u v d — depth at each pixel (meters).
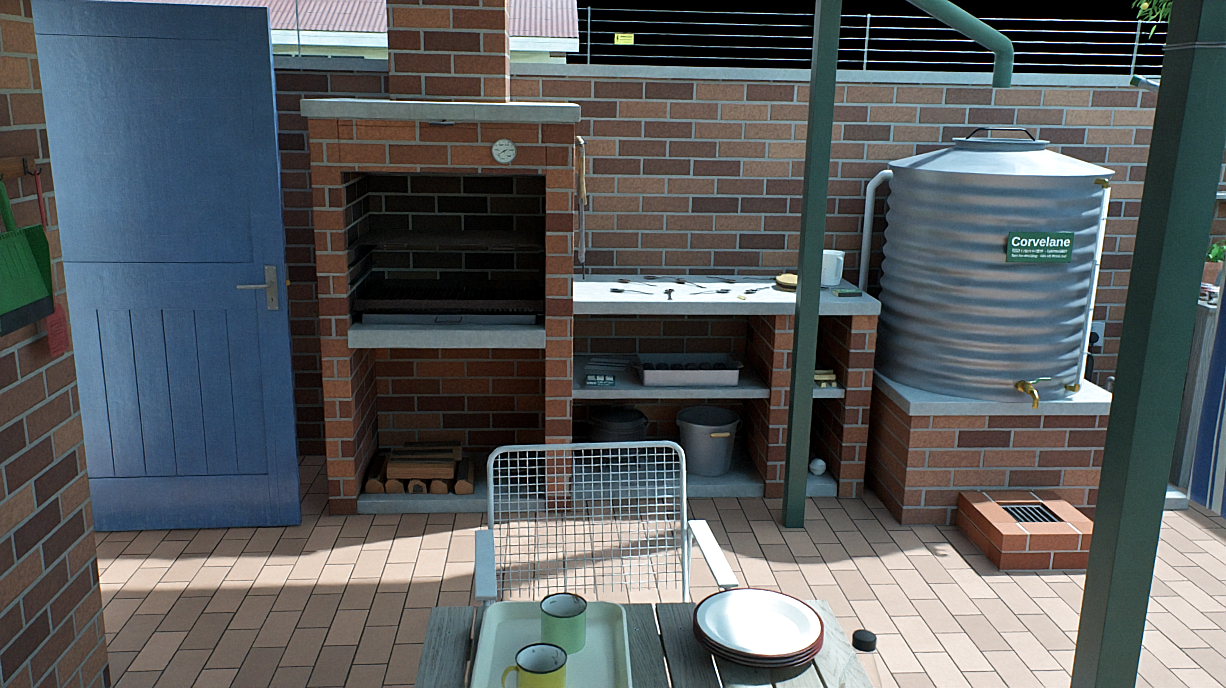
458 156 3.739
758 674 1.729
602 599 3.438
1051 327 3.897
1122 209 4.710
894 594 3.519
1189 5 1.529
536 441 4.660
